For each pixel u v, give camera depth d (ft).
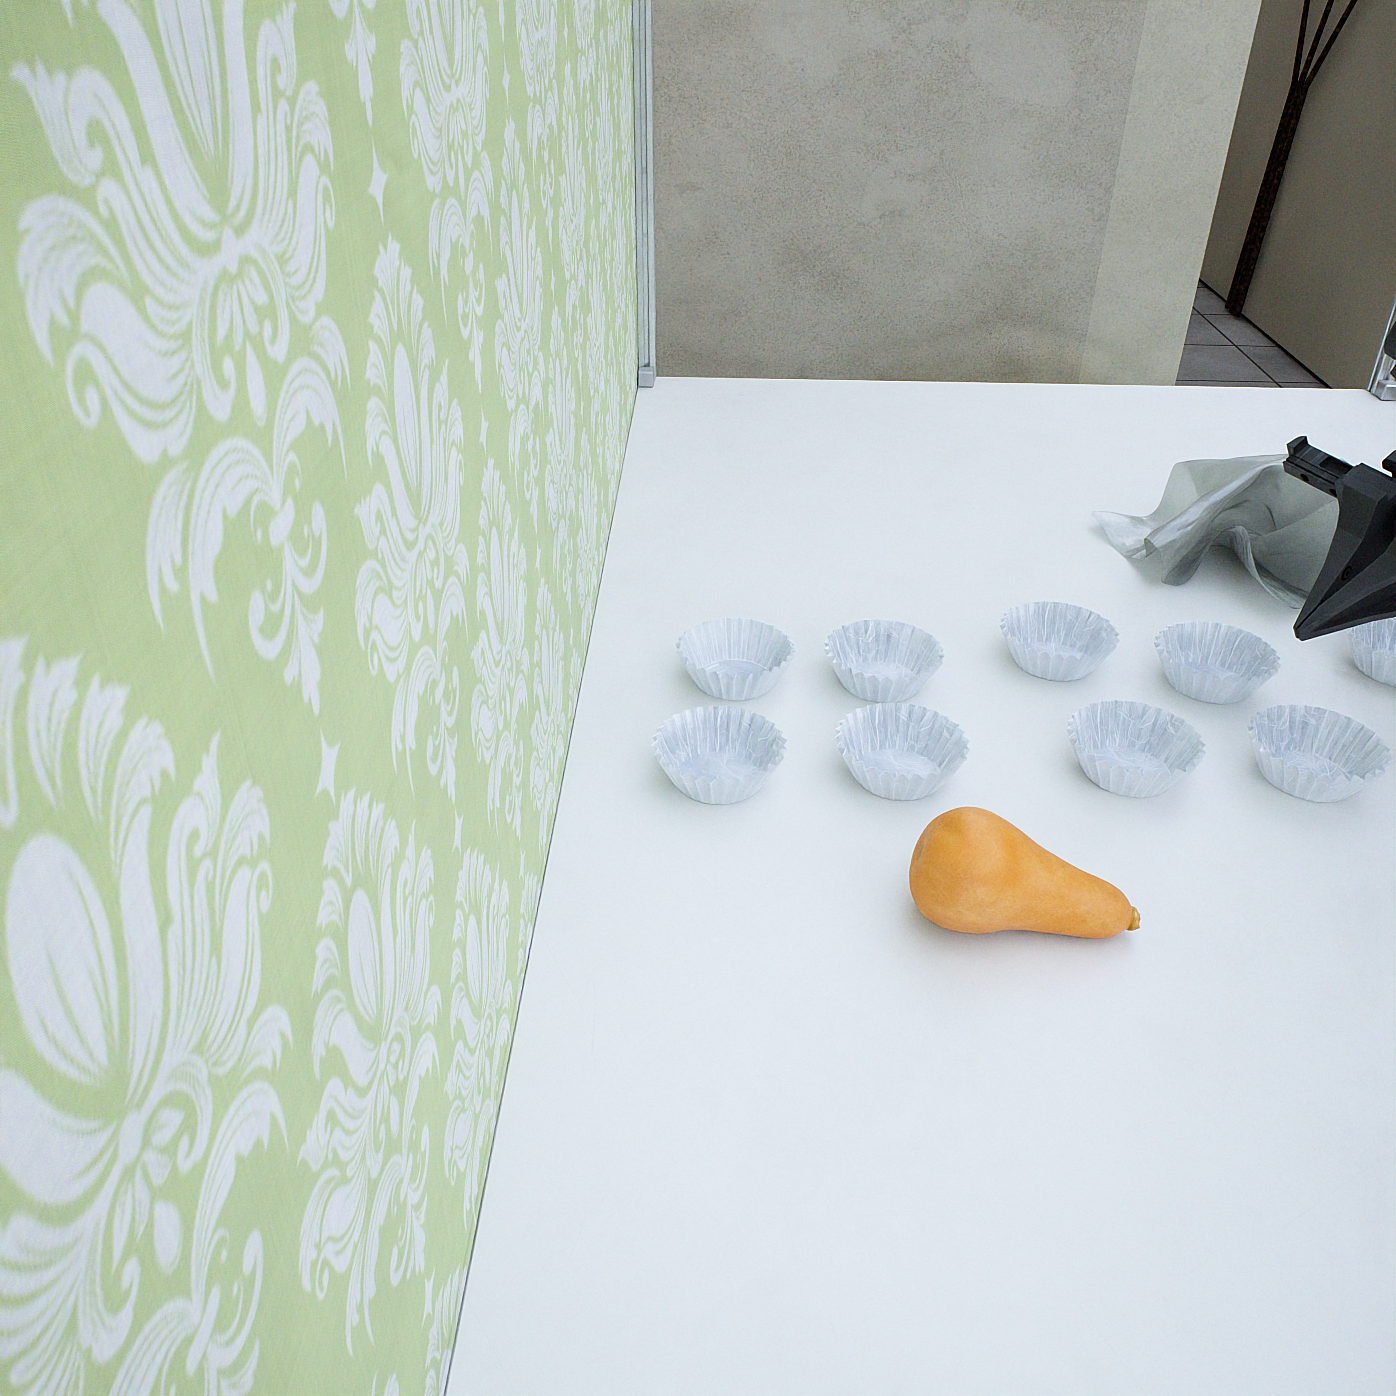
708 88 7.490
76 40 0.586
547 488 2.228
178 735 0.714
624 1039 1.956
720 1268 1.631
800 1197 1.722
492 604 1.706
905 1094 1.872
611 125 3.320
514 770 1.924
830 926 2.177
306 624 0.933
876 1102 1.859
